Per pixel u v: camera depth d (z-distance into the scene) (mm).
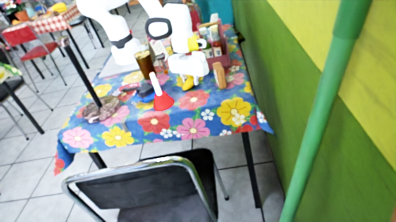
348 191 432
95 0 1240
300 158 380
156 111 1027
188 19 993
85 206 816
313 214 741
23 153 2360
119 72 1378
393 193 293
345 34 264
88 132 1053
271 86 1099
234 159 1721
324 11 394
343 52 276
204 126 1024
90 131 1050
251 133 1873
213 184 1057
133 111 1067
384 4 248
